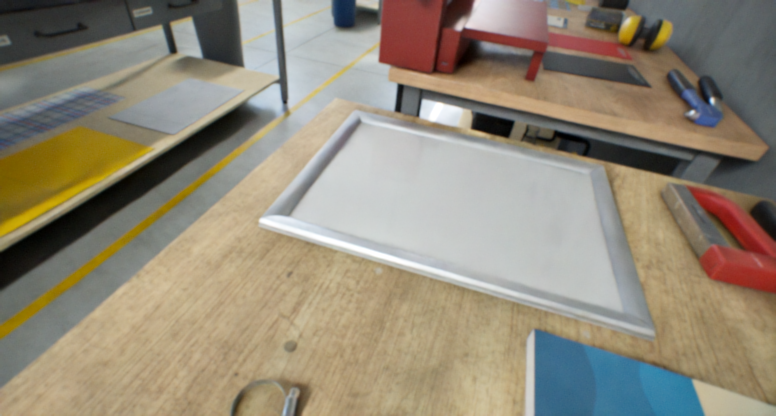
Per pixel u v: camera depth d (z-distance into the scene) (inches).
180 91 85.66
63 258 55.00
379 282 15.90
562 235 19.18
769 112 27.07
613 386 12.39
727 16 35.86
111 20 50.69
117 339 12.91
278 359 12.87
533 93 29.22
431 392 12.46
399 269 16.56
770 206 21.10
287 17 169.42
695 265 18.42
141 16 54.54
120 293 14.32
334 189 20.48
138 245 58.16
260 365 12.65
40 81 98.26
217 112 79.65
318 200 19.64
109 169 61.02
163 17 57.96
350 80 117.75
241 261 16.09
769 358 14.72
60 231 58.98
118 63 112.26
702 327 15.54
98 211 63.15
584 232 19.52
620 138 29.29
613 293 16.44
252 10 173.73
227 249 16.55
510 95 28.81
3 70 101.04
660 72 36.62
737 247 19.78
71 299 49.94
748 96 29.66
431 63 29.79
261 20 162.01
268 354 12.98
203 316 13.88
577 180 23.39
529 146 26.44
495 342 14.14
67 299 49.89
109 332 13.08
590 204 21.52
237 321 13.86
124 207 64.46
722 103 31.17
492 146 25.23
